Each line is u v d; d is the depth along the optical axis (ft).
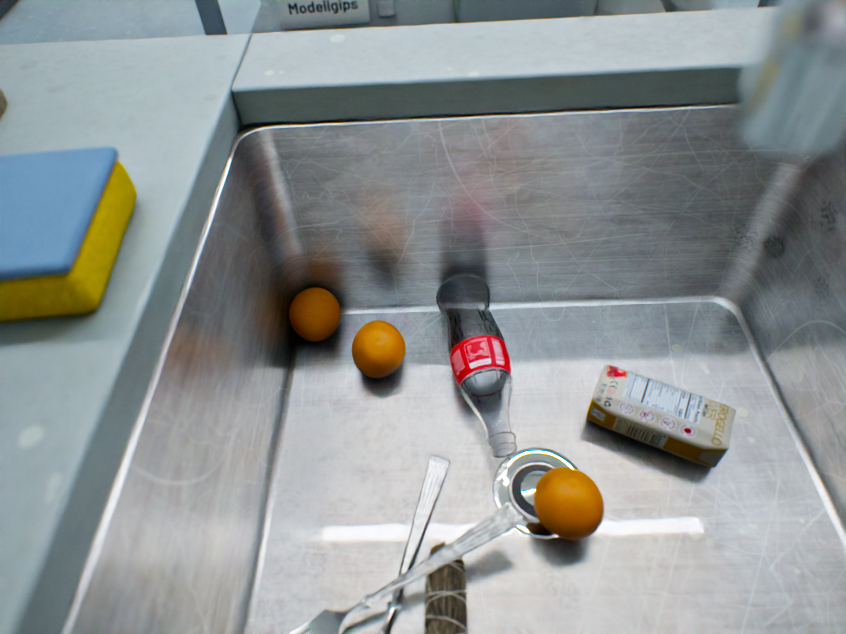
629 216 1.693
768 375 1.741
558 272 1.862
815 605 1.344
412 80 1.387
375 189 1.614
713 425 1.497
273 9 7.064
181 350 1.079
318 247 1.774
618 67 1.377
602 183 1.605
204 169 1.226
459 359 1.665
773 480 1.537
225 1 9.131
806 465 1.559
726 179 1.599
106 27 8.699
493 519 1.373
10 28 8.815
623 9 5.977
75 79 1.457
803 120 0.384
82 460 0.781
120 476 0.867
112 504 0.842
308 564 1.451
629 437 1.635
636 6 5.944
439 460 1.607
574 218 1.697
